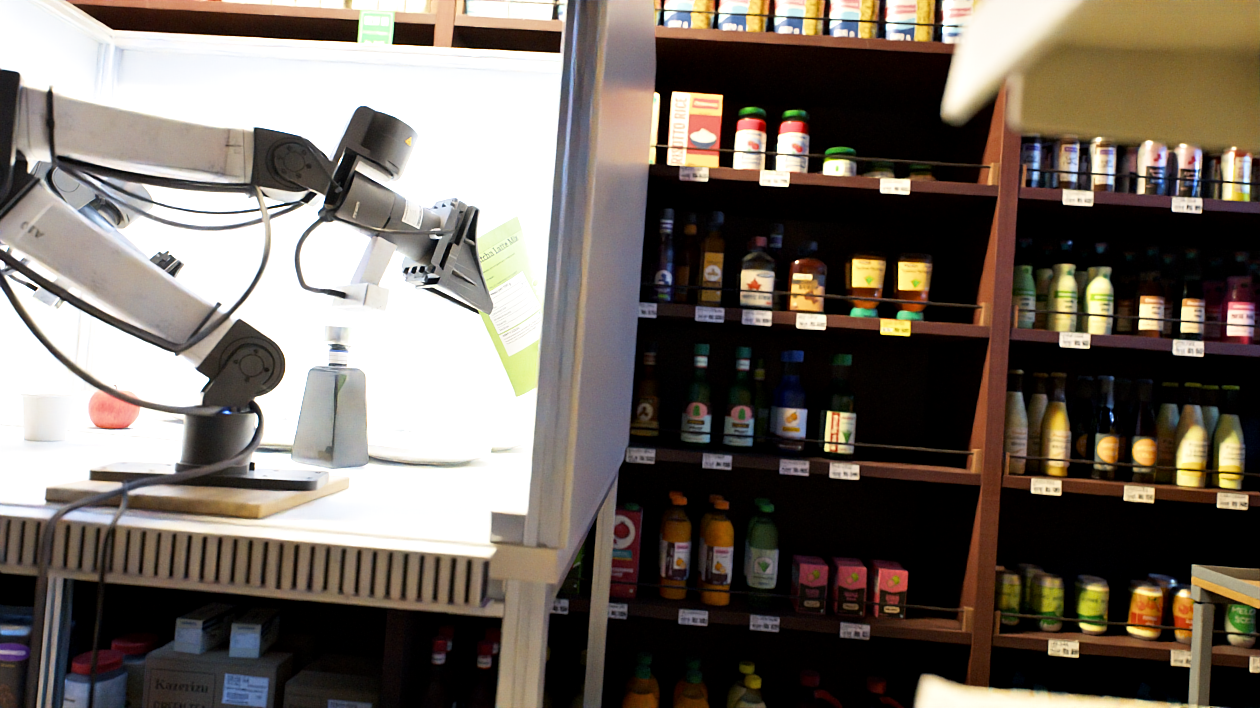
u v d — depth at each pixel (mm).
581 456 710
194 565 634
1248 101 301
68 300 684
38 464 874
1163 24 285
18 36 1499
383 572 627
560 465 653
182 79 1723
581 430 694
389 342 1681
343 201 806
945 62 1762
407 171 1692
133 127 720
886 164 1834
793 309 1760
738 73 1912
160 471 746
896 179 1709
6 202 668
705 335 2095
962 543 1760
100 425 1215
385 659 1713
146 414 1504
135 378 1705
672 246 1774
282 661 1845
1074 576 2041
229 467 752
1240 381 2043
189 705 1812
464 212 891
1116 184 2071
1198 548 2033
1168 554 2035
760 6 1778
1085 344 1684
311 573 632
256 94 1714
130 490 657
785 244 2096
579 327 656
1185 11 274
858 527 2065
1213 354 1693
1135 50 303
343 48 1680
